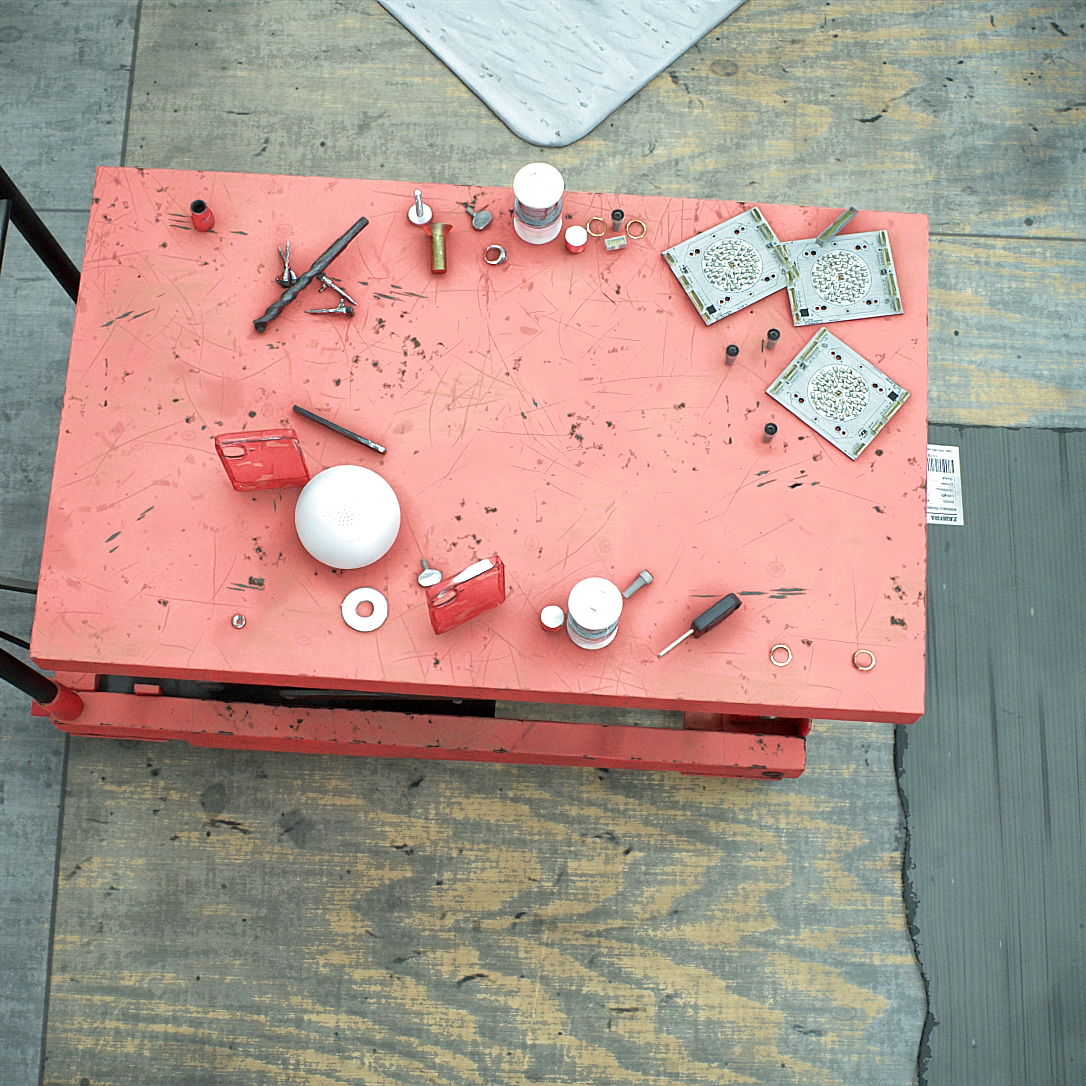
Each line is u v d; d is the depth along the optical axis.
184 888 2.459
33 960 2.434
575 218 2.020
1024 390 2.645
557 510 1.937
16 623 2.548
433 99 2.753
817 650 1.902
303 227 2.015
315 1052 2.408
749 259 2.004
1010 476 2.609
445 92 2.756
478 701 2.342
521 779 2.500
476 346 1.982
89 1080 2.395
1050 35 2.791
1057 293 2.683
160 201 2.022
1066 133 2.749
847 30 2.789
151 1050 2.406
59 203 2.707
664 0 2.787
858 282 1.999
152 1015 2.417
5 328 2.657
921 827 2.484
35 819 2.481
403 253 2.008
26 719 2.515
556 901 2.459
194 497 1.937
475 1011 2.423
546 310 1.993
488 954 2.441
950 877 2.468
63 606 1.907
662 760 2.301
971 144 2.742
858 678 1.895
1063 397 2.643
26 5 2.790
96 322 1.986
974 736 2.516
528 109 2.740
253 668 1.892
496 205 2.023
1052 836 2.482
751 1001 2.428
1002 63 2.777
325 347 1.980
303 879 2.464
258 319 1.976
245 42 2.775
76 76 2.760
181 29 2.781
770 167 2.729
